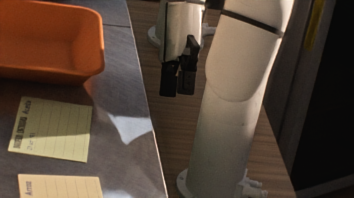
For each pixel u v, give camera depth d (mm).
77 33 1627
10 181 1255
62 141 1354
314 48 2656
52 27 1620
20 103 1422
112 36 1668
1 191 1233
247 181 1665
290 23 2713
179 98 1944
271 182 1740
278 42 1428
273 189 1721
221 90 1466
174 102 1927
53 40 1609
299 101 2731
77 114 1424
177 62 1873
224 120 1564
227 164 1601
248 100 1560
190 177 1644
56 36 1617
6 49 1553
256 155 1810
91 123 1412
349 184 3081
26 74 1454
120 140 1387
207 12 2331
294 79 2751
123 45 1646
